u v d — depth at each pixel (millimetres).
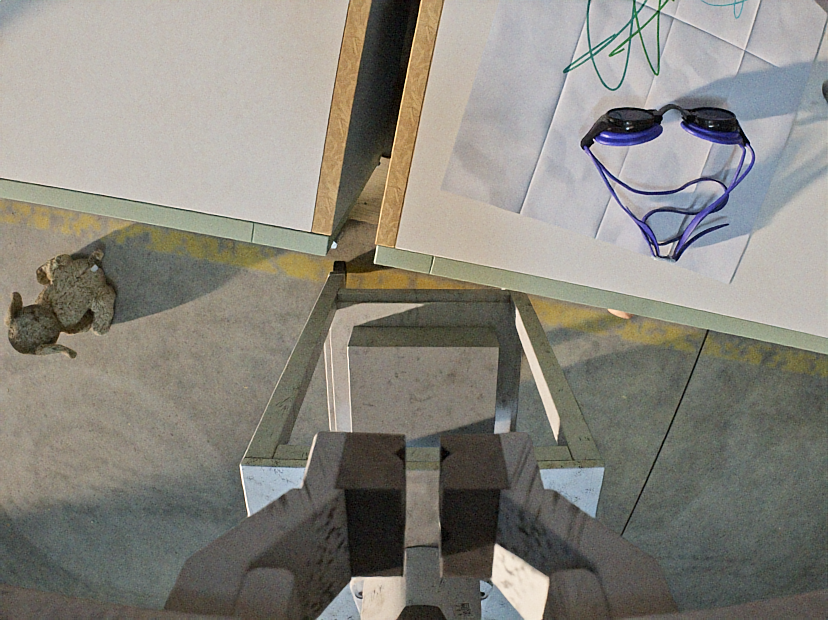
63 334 1523
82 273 1389
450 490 82
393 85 1083
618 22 465
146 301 1486
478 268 545
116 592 1872
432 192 519
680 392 1562
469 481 83
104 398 1590
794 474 1668
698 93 483
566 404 819
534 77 483
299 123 499
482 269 546
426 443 1245
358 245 1431
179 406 1593
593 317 1488
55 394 1591
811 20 454
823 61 467
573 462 690
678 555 1774
